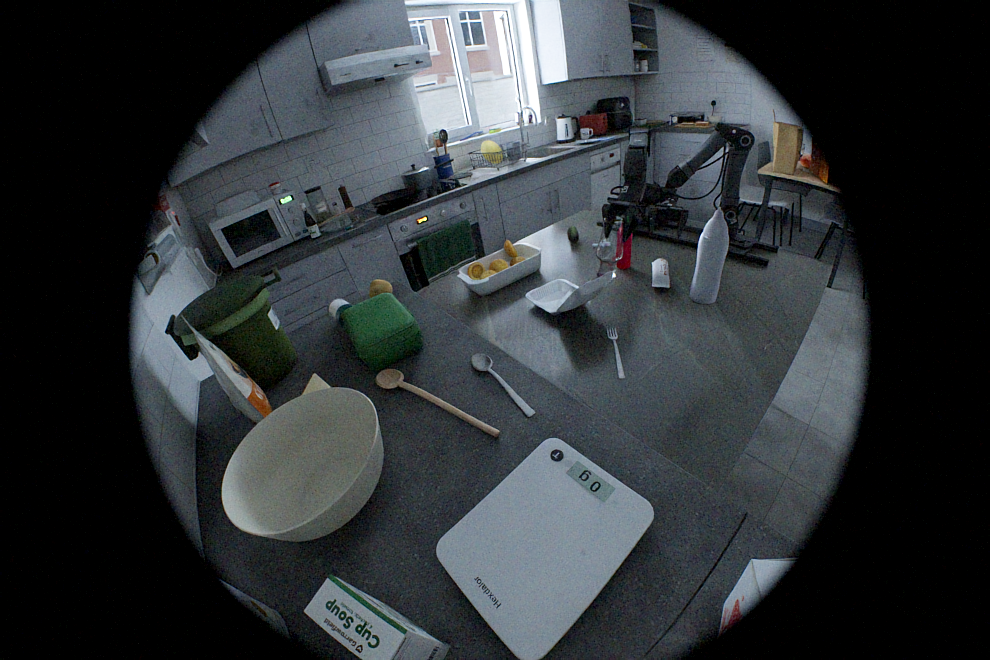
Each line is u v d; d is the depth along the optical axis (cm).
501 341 97.4
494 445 48.6
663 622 27.7
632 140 103.5
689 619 27.3
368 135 201.5
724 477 54.3
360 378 66.8
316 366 73.0
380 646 21.2
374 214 183.1
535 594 31.0
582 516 36.6
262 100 135.8
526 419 51.4
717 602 27.7
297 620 32.1
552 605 29.9
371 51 156.3
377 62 149.5
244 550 39.9
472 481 44.5
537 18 228.6
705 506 36.0
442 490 44.2
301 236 168.8
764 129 261.4
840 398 132.8
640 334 89.1
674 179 111.0
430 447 50.3
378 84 187.1
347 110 187.2
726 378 71.6
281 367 70.4
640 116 351.2
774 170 189.6
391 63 153.7
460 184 202.7
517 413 52.6
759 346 77.1
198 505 46.5
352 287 179.1
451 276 139.5
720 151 260.9
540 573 32.5
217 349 51.4
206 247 166.0
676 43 275.6
